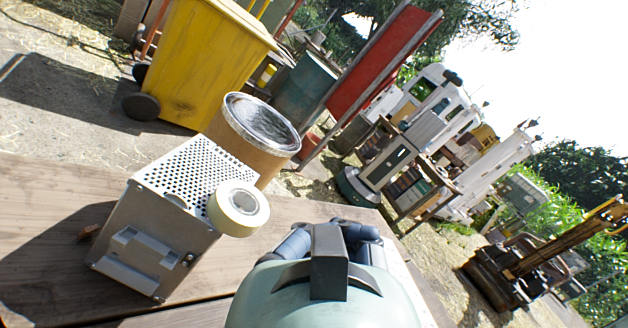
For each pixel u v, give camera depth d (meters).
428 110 2.354
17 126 1.071
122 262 0.225
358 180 2.659
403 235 3.051
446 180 2.703
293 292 0.099
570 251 2.770
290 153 1.113
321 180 2.659
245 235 0.222
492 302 3.215
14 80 1.213
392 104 6.770
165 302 0.261
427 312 0.573
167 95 1.535
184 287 0.284
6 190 0.243
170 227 0.215
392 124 3.251
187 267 0.232
